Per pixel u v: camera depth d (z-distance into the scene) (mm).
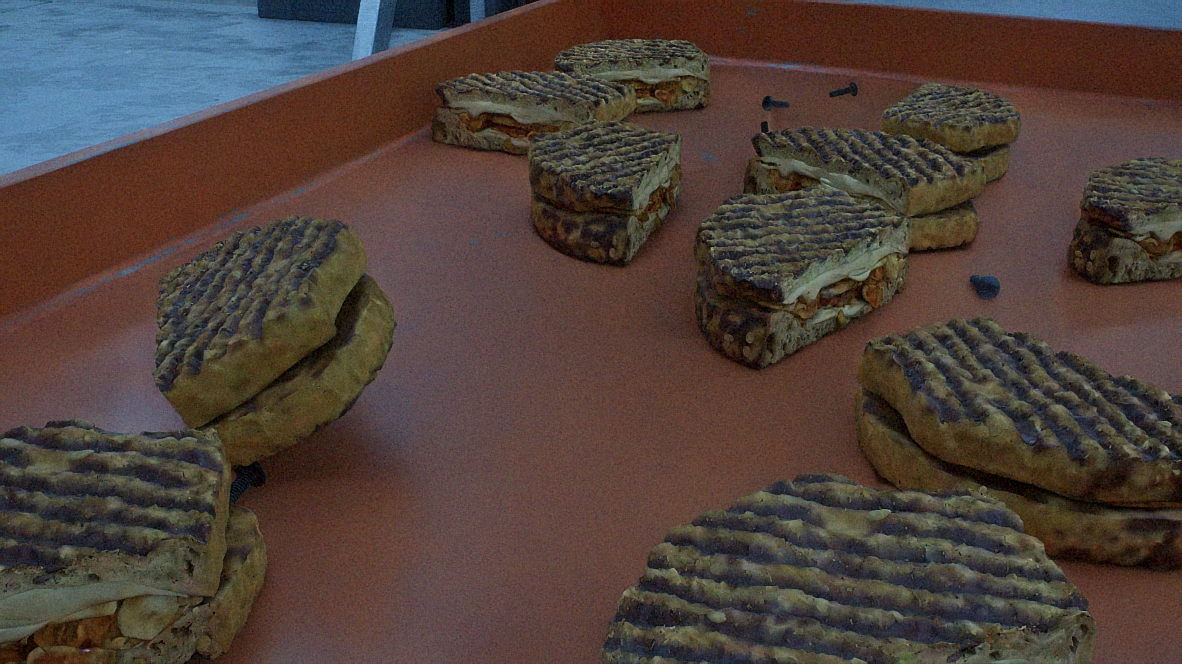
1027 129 813
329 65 1597
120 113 1332
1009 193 675
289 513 356
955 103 714
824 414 423
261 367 348
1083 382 368
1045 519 340
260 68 1569
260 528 348
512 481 376
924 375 366
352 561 334
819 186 544
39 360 447
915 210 568
